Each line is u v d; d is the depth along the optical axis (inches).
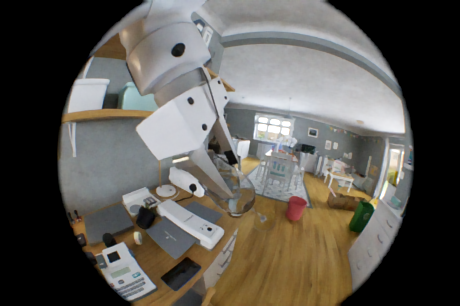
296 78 71.30
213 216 22.76
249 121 233.30
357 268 12.12
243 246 45.03
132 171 22.47
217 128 7.32
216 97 5.20
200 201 28.64
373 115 56.54
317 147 188.97
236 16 24.06
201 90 3.99
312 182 138.23
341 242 38.08
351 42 12.64
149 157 27.04
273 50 45.94
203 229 16.62
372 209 34.35
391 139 53.17
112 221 11.43
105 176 15.07
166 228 16.38
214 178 5.40
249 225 59.96
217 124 7.13
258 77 87.06
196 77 3.64
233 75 90.18
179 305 7.23
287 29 25.29
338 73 41.01
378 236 12.06
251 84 106.11
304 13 13.10
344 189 118.14
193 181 29.73
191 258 12.86
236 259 37.50
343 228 49.28
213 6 17.46
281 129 218.50
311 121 186.75
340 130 164.20
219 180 5.82
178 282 7.94
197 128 3.50
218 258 19.66
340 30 11.02
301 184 123.37
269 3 13.77
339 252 31.66
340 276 16.80
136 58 2.08
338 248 34.68
